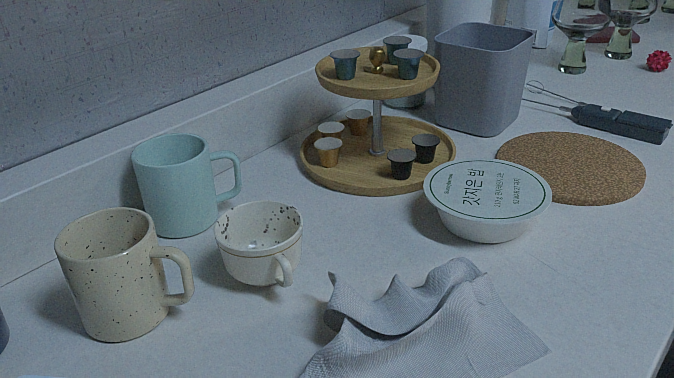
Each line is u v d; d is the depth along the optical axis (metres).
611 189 0.687
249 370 0.486
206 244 0.640
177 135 0.667
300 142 0.844
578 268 0.582
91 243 0.539
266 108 0.802
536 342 0.499
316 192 0.724
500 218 0.586
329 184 0.725
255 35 0.827
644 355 0.484
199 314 0.546
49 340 0.524
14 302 0.570
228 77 0.813
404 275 0.583
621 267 0.581
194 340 0.517
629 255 0.597
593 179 0.707
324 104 0.897
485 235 0.608
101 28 0.650
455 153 0.765
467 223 0.603
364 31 0.995
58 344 0.519
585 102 0.928
